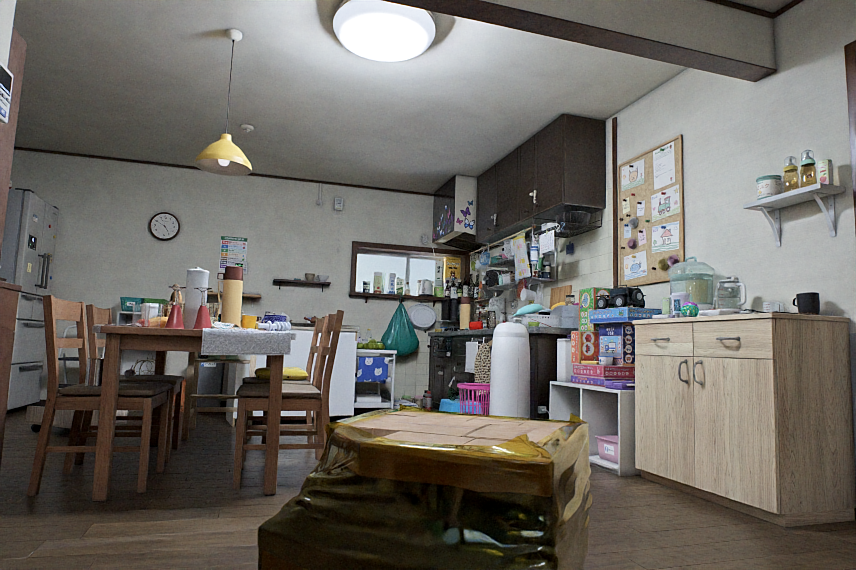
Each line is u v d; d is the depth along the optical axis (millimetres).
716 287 2879
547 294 4829
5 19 1829
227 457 3104
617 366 3287
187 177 5547
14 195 4426
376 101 3952
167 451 2916
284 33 3112
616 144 3985
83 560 1597
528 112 4051
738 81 2969
